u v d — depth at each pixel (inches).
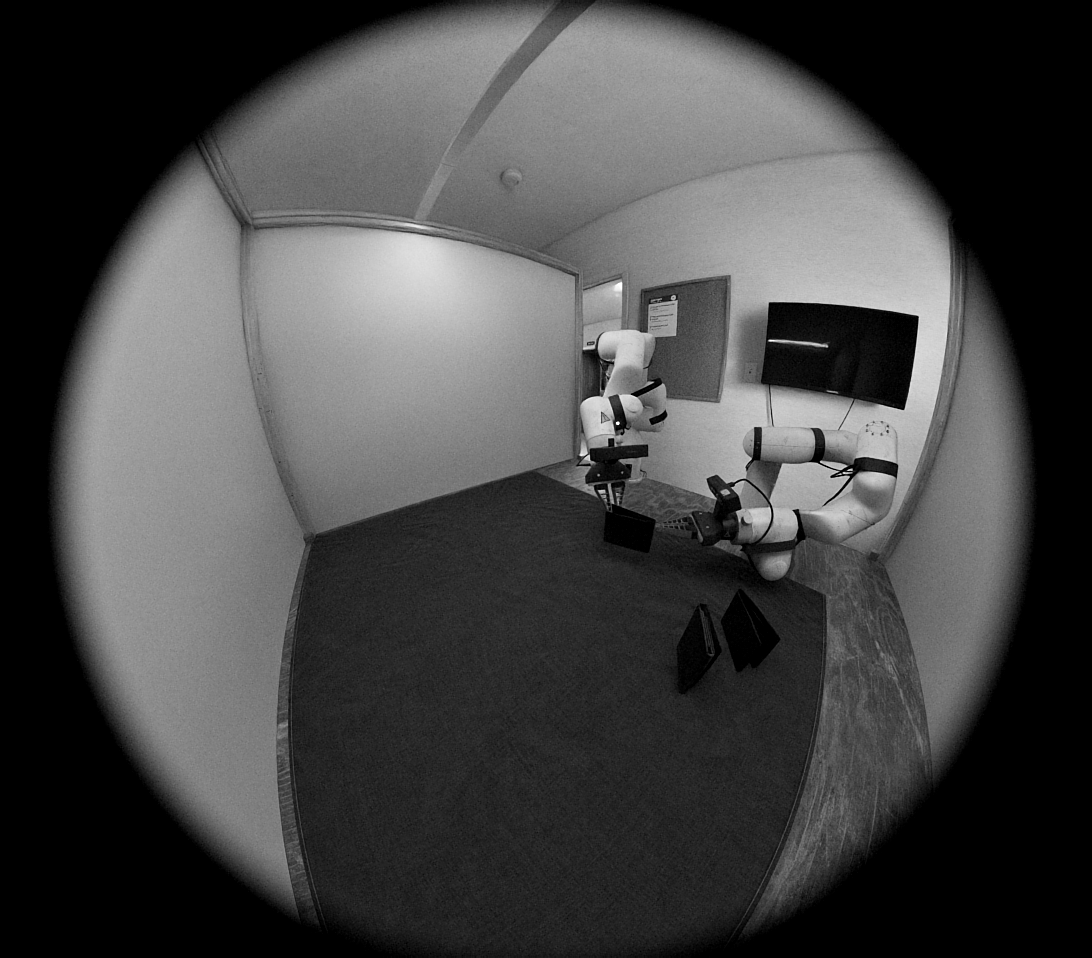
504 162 32.87
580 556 22.56
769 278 33.05
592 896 3.06
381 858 3.58
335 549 23.04
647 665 12.57
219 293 8.83
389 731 8.84
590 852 4.65
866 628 10.29
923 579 8.41
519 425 41.86
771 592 16.12
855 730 5.33
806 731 6.67
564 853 4.68
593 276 64.14
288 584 16.29
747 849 3.23
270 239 12.08
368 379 25.15
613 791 6.86
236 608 8.62
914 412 19.63
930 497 9.67
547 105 18.61
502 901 2.93
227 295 10.00
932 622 5.98
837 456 15.64
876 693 6.24
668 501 32.81
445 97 14.87
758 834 3.59
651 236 47.20
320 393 22.08
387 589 18.36
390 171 28.95
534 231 62.93
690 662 10.47
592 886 3.42
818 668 9.44
